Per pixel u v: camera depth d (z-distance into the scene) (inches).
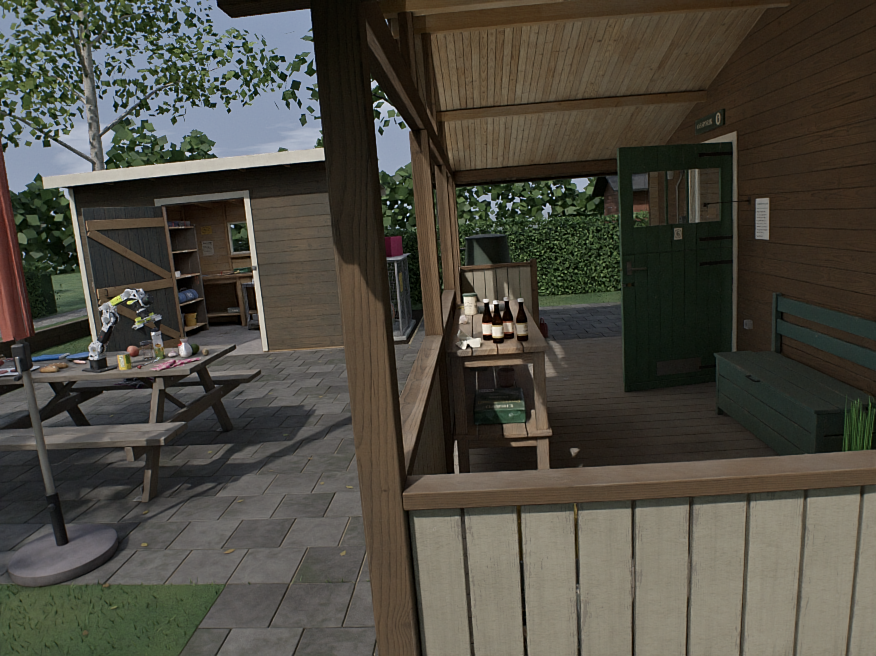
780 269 160.03
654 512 48.90
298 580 102.82
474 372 172.81
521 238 425.47
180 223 369.08
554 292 431.50
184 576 106.30
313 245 293.82
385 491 48.59
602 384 204.89
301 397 217.87
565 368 229.59
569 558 50.11
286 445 169.62
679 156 182.11
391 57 63.65
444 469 114.21
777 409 131.35
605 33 165.07
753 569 49.26
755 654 50.69
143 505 136.70
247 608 95.82
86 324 416.12
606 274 426.11
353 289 45.78
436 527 50.37
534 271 272.97
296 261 295.79
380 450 47.98
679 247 186.93
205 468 156.78
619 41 169.45
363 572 104.02
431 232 111.72
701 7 144.62
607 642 51.33
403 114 92.25
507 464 145.13
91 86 369.84
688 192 184.36
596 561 50.01
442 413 117.88
